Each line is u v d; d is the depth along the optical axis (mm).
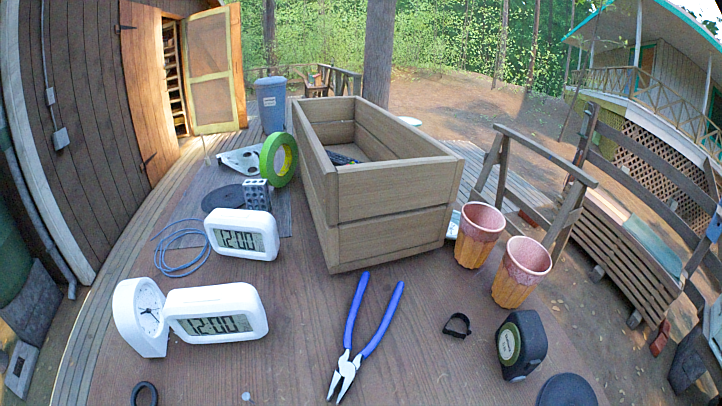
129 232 1547
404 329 311
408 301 351
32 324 465
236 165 682
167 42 2780
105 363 190
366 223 340
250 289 266
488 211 396
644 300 753
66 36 580
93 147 1156
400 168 309
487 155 1590
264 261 409
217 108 3404
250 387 232
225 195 567
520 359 210
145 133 1951
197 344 265
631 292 893
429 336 300
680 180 676
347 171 290
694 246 523
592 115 1500
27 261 541
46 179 666
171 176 2389
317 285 373
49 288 725
